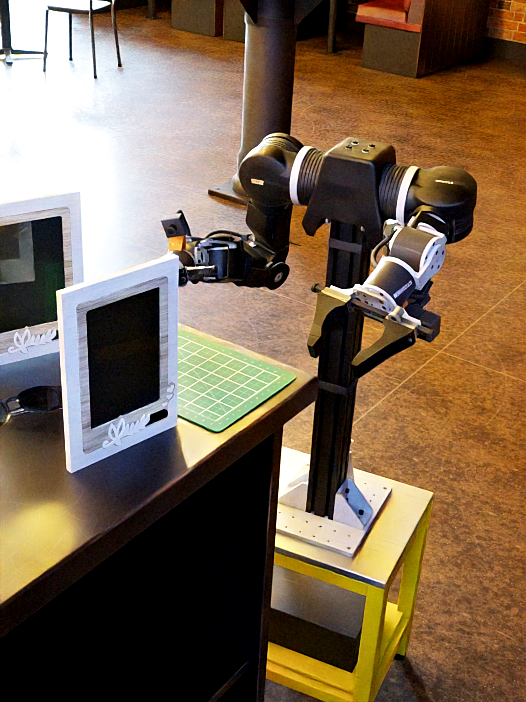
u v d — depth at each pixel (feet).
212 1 26.683
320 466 6.339
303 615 6.771
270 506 4.691
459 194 5.154
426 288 4.615
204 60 24.613
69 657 5.182
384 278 4.058
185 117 20.108
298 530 6.382
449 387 11.178
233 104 21.154
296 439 10.109
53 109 20.156
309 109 21.110
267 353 11.655
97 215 15.195
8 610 3.075
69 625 5.382
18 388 4.159
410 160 18.375
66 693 4.972
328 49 25.952
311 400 4.386
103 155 17.734
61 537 3.341
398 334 3.931
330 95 22.228
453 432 10.369
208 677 5.112
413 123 20.574
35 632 5.324
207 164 17.579
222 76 23.266
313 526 6.426
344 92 22.528
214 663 5.198
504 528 9.010
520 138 20.024
